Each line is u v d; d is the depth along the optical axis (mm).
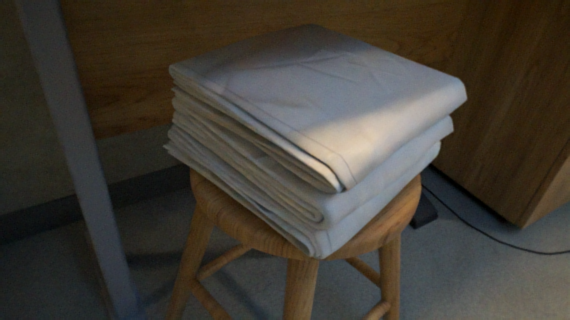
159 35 634
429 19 957
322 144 335
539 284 952
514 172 1018
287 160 364
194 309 827
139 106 683
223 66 431
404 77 447
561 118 889
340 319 837
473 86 1049
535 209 1004
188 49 673
